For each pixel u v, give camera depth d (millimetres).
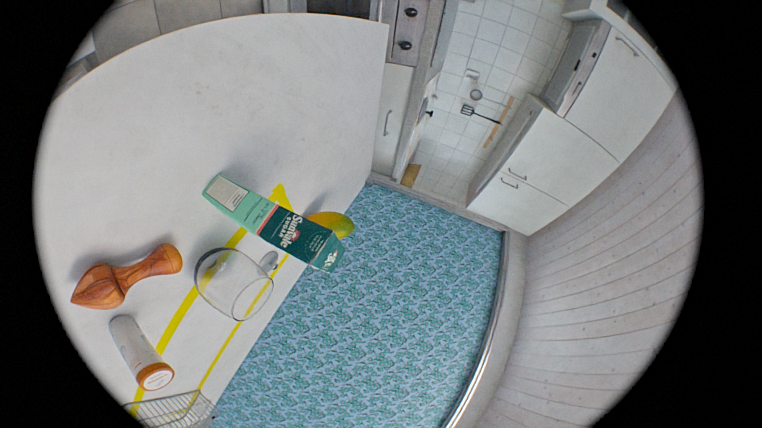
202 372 188
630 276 295
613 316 284
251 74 161
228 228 238
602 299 419
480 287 594
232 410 209
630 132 298
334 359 421
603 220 638
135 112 67
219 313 250
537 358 593
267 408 256
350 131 492
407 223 765
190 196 160
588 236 742
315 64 243
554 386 306
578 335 434
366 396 338
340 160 521
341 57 286
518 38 529
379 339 475
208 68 110
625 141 347
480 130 1134
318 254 144
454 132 1250
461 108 1040
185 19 243
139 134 79
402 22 418
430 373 392
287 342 438
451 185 1676
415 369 405
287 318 492
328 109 349
